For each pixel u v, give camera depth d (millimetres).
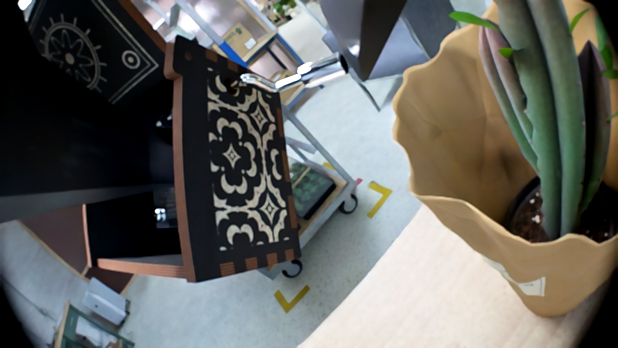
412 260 327
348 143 2287
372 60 61
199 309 2067
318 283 1549
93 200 55
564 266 67
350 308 336
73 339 1603
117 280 3461
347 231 1682
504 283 228
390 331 280
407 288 305
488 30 107
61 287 2531
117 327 2885
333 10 55
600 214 131
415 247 337
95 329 2505
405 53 1671
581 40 107
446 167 159
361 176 1928
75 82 56
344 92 2951
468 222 95
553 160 112
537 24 72
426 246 327
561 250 57
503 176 195
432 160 151
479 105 174
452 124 165
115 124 64
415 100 149
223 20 22675
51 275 2507
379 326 293
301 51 5471
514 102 118
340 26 57
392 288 319
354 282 1404
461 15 94
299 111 3385
